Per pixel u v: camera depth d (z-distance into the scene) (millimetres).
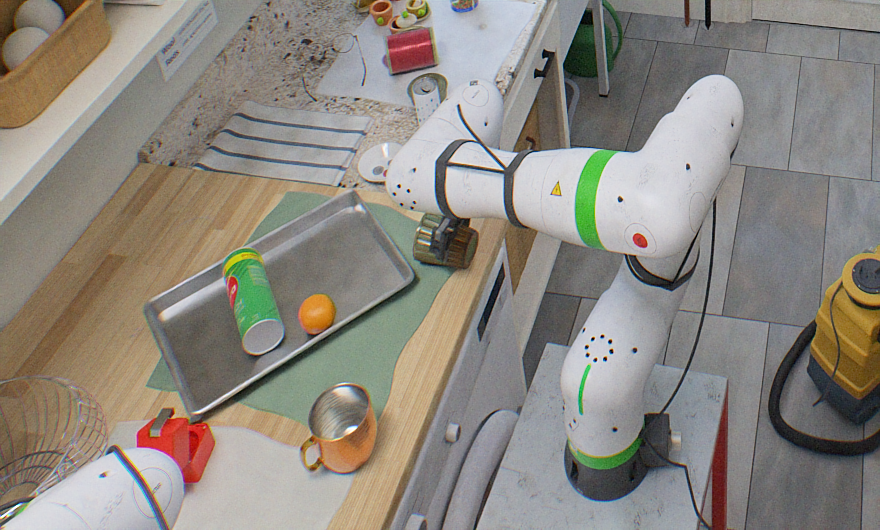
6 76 1431
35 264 1818
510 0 2662
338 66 2440
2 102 1441
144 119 2077
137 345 1733
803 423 2789
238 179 2037
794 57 4026
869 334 2617
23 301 1797
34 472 1514
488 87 1659
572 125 3698
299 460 1576
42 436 1600
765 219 3362
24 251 1790
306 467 1522
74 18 1539
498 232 1941
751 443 2740
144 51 1630
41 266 1832
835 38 4125
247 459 1576
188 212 1967
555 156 1436
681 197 1346
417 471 1633
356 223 1946
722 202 3418
